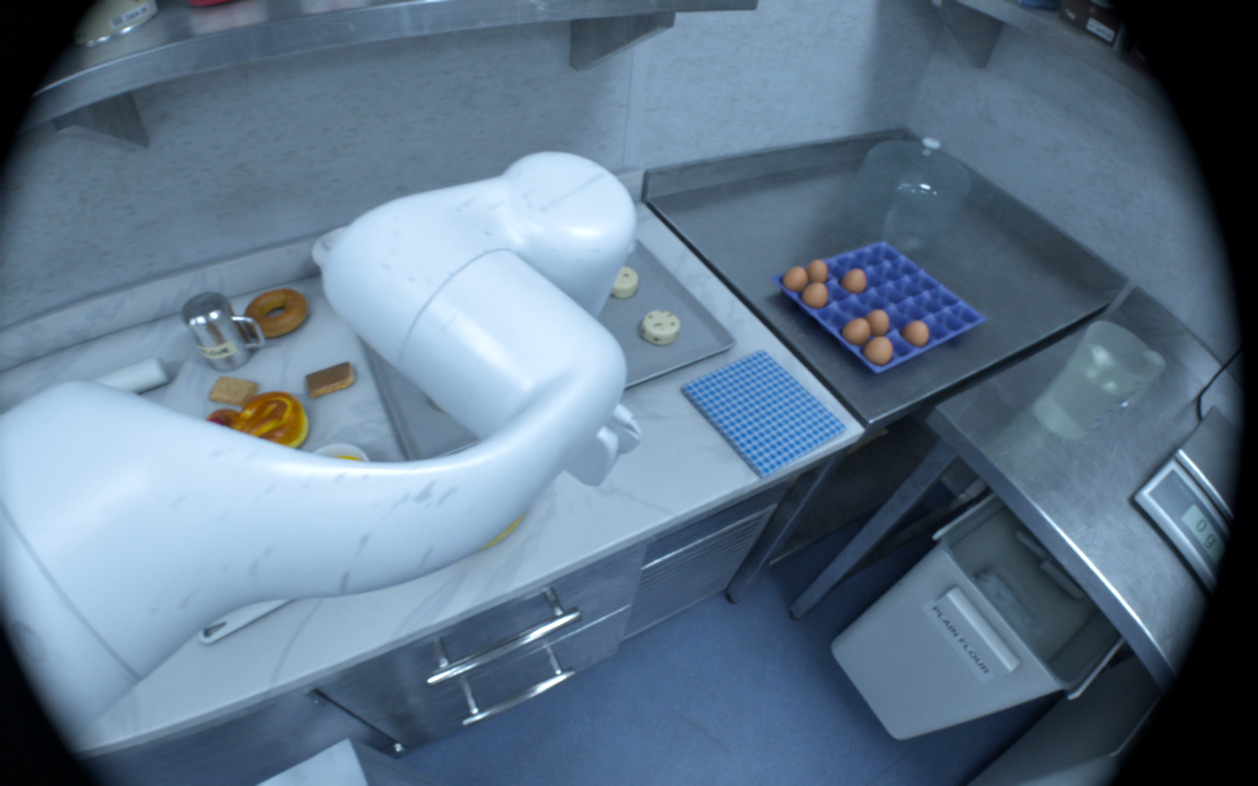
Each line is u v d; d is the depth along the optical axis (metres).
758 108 1.184
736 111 1.165
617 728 1.313
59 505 0.110
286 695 0.578
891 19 1.156
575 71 0.947
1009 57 1.126
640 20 0.710
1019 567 1.097
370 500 0.152
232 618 0.569
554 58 0.913
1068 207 1.130
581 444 0.222
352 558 0.156
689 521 0.755
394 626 0.590
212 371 0.808
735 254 1.082
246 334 0.863
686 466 0.750
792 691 1.388
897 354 0.917
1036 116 1.124
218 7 0.513
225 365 0.799
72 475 0.115
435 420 0.773
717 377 0.847
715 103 1.126
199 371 0.807
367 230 0.222
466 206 0.243
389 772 0.708
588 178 0.275
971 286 1.073
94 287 0.807
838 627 1.504
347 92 0.804
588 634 1.028
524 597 0.677
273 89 0.750
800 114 1.250
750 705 1.362
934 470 0.926
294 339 0.862
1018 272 1.124
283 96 0.764
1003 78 1.158
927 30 1.224
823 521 1.441
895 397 0.857
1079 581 0.698
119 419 0.127
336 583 0.162
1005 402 0.866
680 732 1.314
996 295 1.060
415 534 0.163
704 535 0.997
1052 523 0.720
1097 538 0.705
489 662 0.694
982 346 0.954
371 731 0.885
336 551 0.152
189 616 0.136
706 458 0.761
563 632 0.946
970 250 1.163
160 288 0.842
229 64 0.477
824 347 0.922
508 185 0.260
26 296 0.751
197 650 0.551
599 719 1.325
